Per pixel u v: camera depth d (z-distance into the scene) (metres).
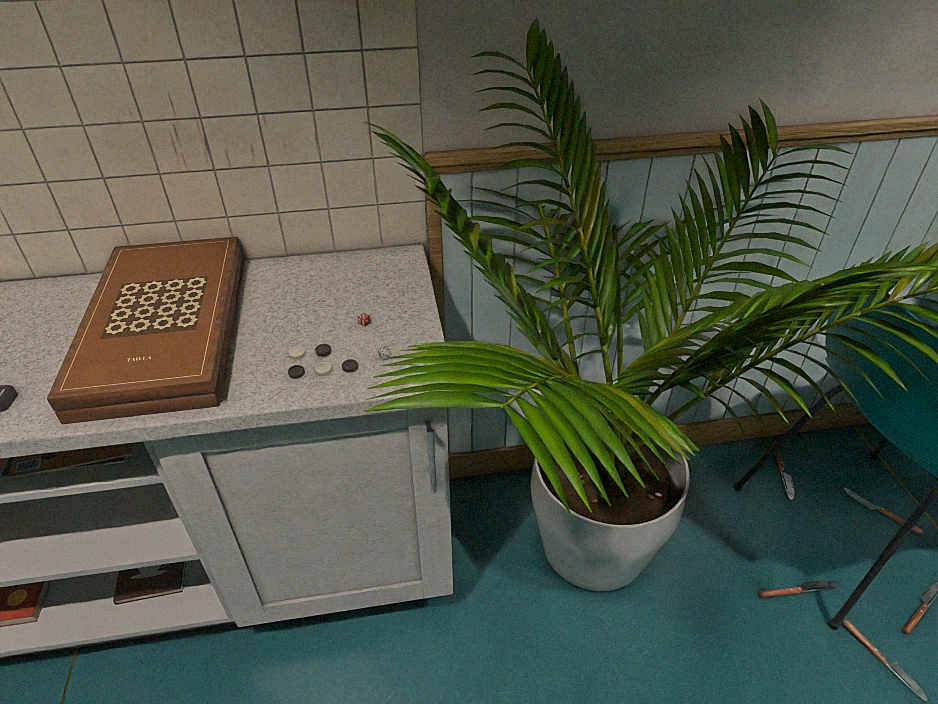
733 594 1.680
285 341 1.190
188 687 1.512
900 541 1.462
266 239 1.372
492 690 1.504
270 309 1.263
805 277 1.683
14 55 1.085
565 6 1.179
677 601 1.666
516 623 1.624
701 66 1.290
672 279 1.338
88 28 1.077
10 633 1.487
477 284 1.530
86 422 1.041
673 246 1.344
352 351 1.168
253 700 1.490
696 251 1.277
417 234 1.423
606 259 1.320
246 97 1.186
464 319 1.590
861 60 1.336
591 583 1.643
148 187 1.262
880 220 1.603
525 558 1.760
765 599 1.669
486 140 1.316
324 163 1.288
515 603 1.663
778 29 1.268
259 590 1.443
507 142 1.326
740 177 1.172
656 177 1.426
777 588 1.692
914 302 1.808
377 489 1.287
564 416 0.733
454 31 1.175
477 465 1.940
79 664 1.552
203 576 1.592
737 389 1.922
